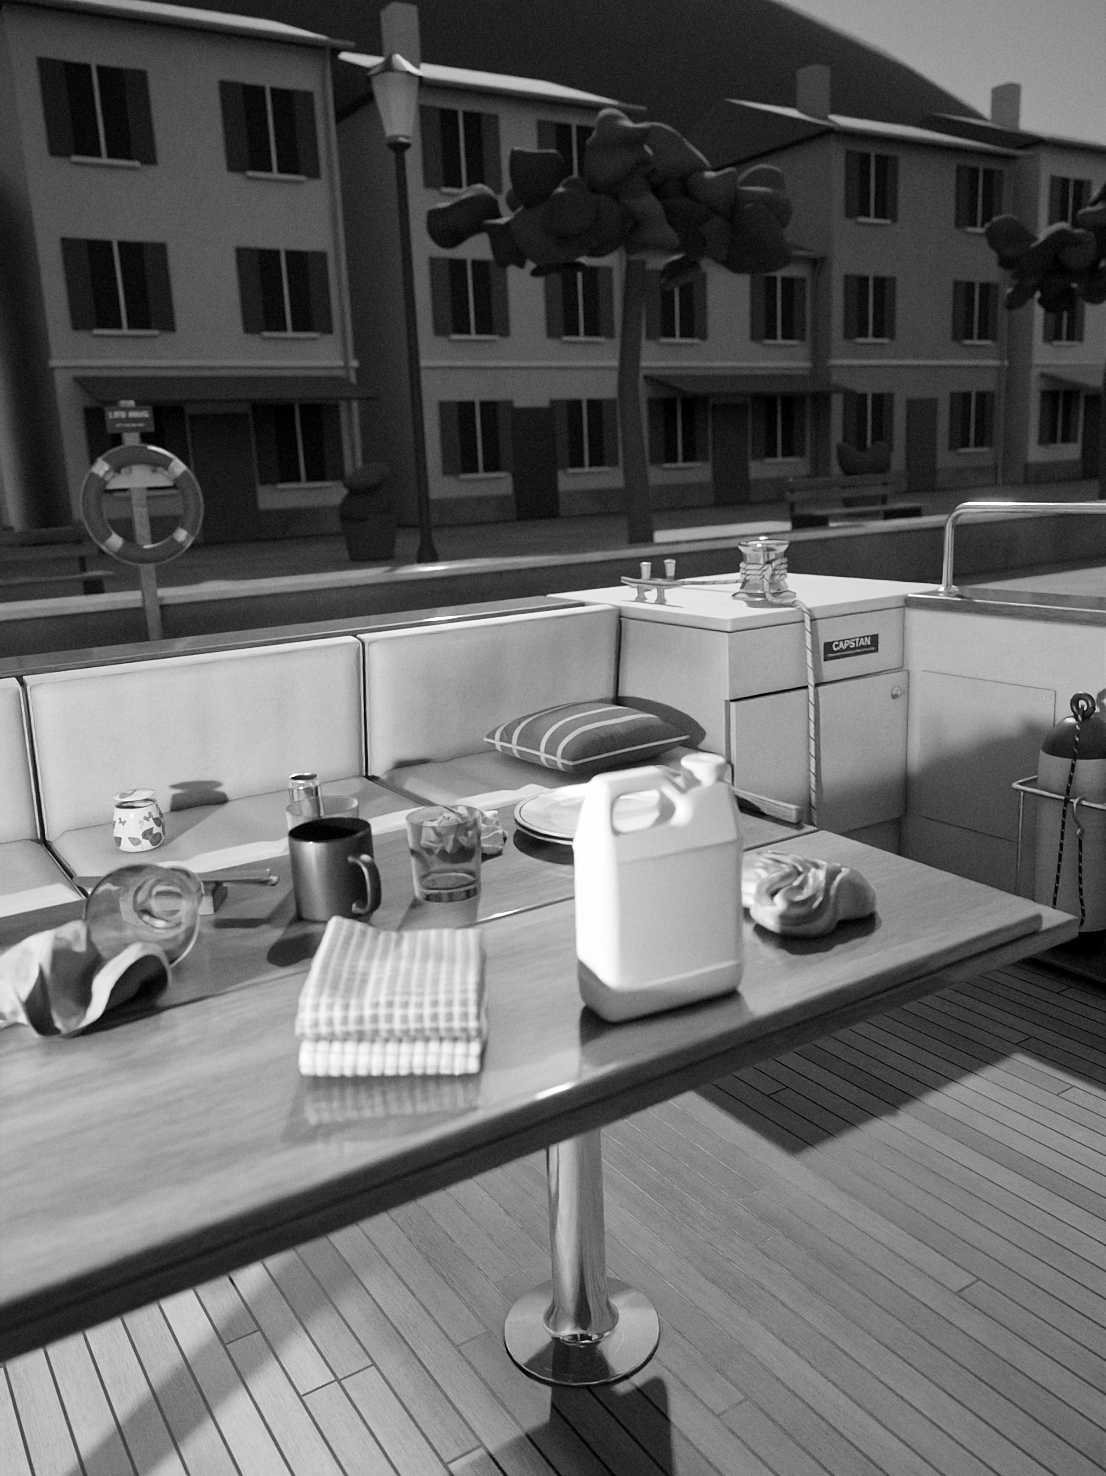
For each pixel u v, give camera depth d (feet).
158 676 8.423
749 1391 5.097
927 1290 5.655
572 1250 5.280
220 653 8.842
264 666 8.817
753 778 9.757
